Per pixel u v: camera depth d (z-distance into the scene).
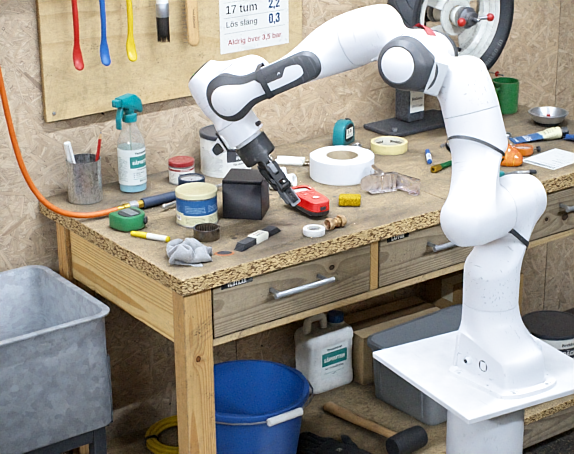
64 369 2.928
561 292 4.494
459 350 2.747
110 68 3.241
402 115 3.768
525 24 4.060
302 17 3.560
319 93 3.662
